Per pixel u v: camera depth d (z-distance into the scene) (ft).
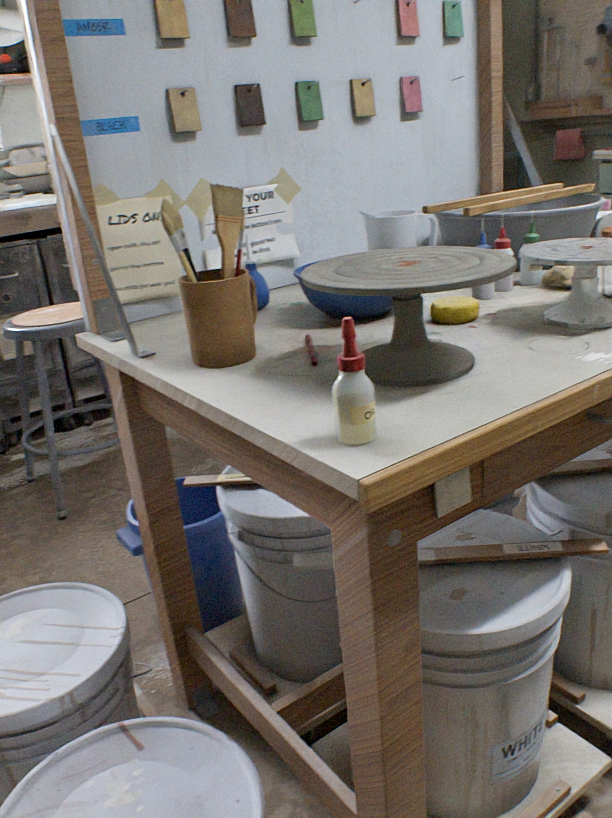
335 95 4.384
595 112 12.967
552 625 3.035
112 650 3.396
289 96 4.199
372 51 4.460
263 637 4.369
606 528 3.632
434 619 2.950
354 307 3.468
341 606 2.473
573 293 3.205
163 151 3.836
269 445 2.348
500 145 5.178
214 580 5.010
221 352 3.016
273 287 4.479
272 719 3.648
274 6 3.992
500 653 2.907
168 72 3.737
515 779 3.311
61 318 7.035
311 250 4.578
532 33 13.943
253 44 3.978
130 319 3.973
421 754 2.694
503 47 14.670
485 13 4.831
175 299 4.105
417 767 2.702
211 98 3.917
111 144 3.662
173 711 4.632
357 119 4.527
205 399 2.696
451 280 2.368
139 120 3.714
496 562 3.285
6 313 8.688
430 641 2.890
